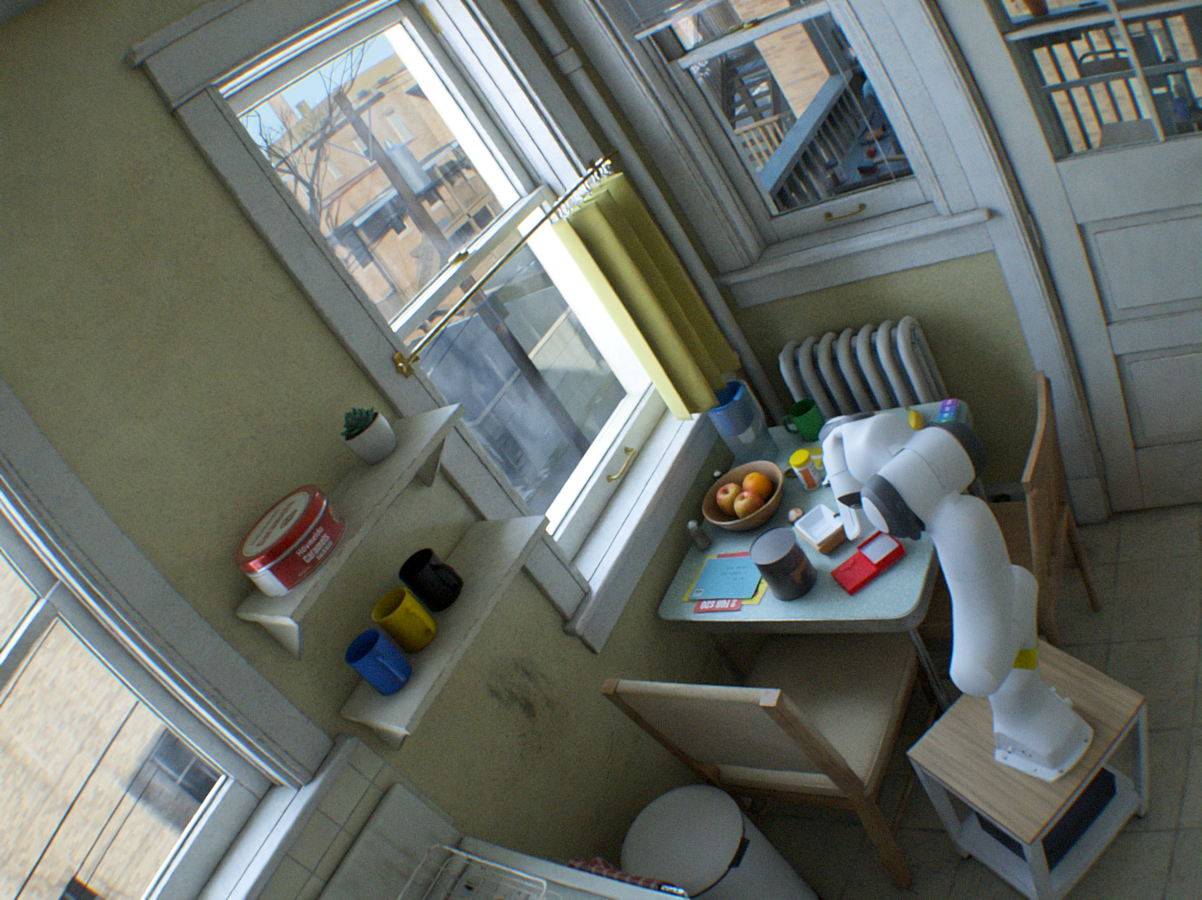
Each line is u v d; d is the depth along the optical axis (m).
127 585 1.216
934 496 1.221
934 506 1.223
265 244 1.488
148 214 1.305
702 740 1.774
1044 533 1.708
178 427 1.334
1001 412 2.374
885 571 1.808
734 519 2.247
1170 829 1.534
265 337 1.477
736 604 1.995
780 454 2.369
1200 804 1.520
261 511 1.441
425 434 1.490
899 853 1.859
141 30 1.269
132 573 1.225
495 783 1.756
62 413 1.171
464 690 1.729
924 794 2.103
